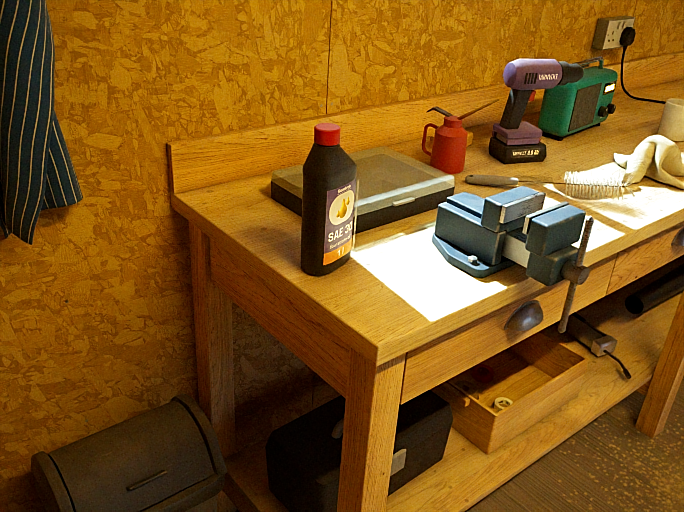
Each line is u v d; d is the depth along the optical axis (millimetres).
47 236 1203
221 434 1596
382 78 1556
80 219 1229
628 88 2242
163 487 1280
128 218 1290
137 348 1431
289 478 1449
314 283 1042
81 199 1157
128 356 1425
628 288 2476
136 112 1213
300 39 1370
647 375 2020
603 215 1333
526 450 1715
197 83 1265
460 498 1566
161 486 1278
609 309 2339
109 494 1224
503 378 1956
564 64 1507
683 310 1889
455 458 1677
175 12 1182
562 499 1847
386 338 924
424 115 1665
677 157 1519
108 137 1199
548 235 985
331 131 961
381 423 1048
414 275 1081
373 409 1017
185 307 1467
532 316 1175
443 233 1157
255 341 1648
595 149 1692
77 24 1088
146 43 1172
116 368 1418
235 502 1608
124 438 1292
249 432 1775
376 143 1600
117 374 1426
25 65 956
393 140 1632
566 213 1019
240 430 1749
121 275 1333
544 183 1404
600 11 1996
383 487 1135
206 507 1355
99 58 1132
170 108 1251
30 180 1044
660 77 2350
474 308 1023
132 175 1259
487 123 1837
